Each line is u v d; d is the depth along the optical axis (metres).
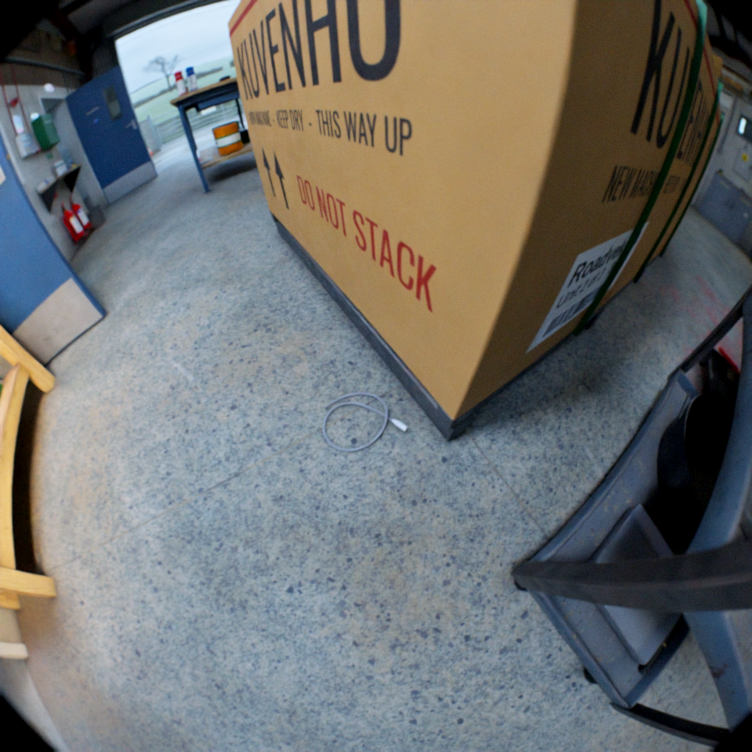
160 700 0.263
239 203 1.529
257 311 0.936
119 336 0.927
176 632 0.399
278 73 0.380
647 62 0.083
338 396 0.748
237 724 0.276
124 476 0.611
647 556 0.353
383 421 0.707
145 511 0.563
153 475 0.620
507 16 0.084
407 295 0.476
